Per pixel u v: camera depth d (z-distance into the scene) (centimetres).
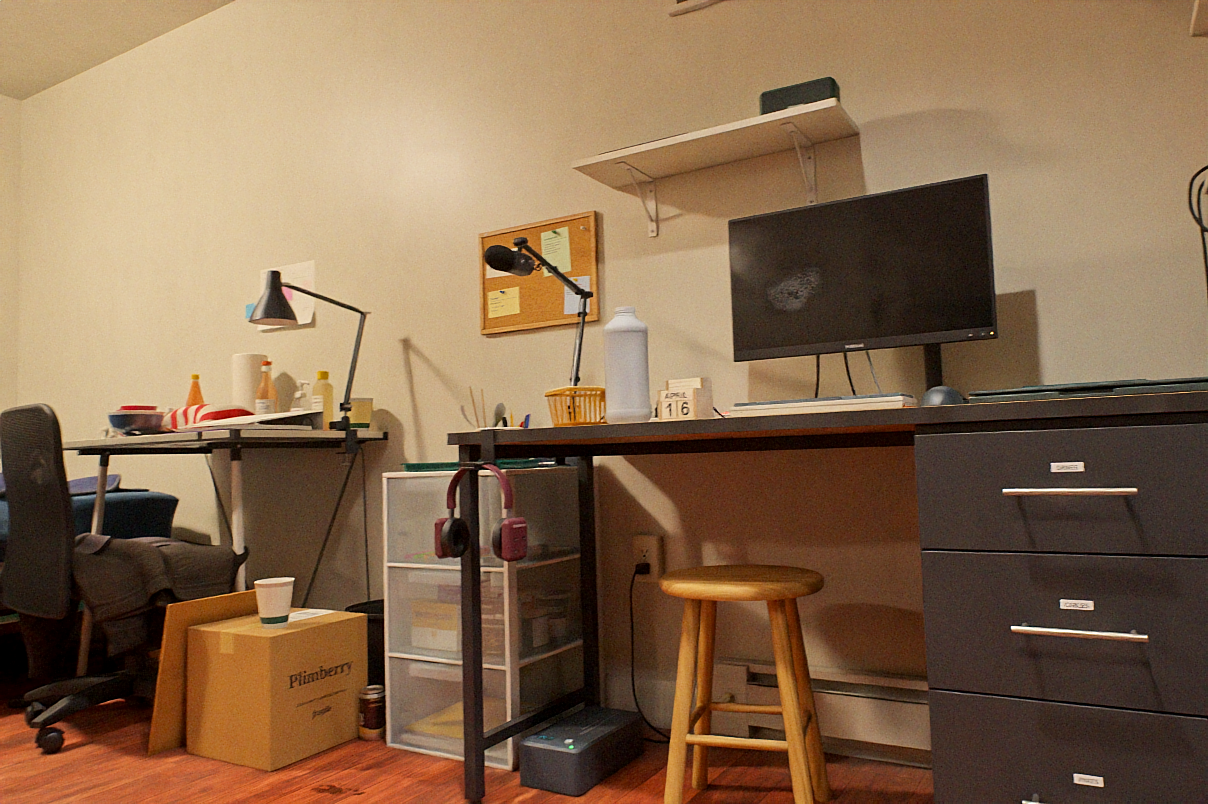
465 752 169.3
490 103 251.9
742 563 205.7
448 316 256.7
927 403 131.7
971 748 120.4
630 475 222.5
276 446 248.2
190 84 328.5
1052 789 115.1
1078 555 114.8
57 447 205.4
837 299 178.0
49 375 372.3
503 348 245.5
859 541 191.8
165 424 262.1
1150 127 166.6
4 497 252.6
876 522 190.0
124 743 214.4
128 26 332.2
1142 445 111.5
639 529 220.4
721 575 161.5
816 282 180.4
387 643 207.0
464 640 170.7
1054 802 114.9
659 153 203.4
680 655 155.0
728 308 210.4
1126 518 112.1
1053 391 119.9
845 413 131.2
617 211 227.9
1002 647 118.9
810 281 181.1
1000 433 120.2
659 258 220.8
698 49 217.6
